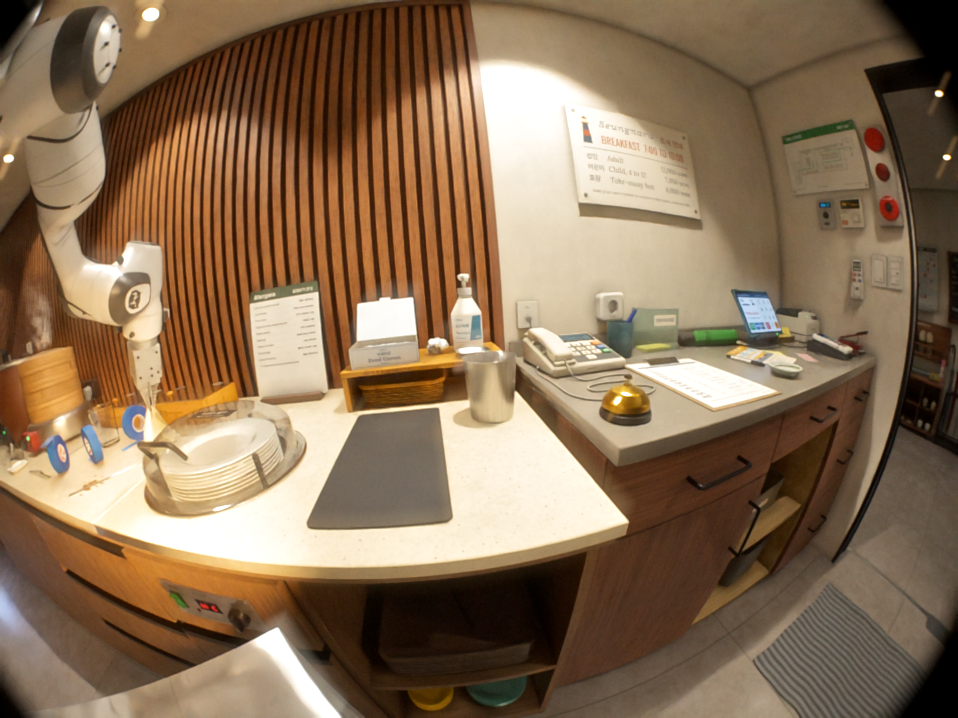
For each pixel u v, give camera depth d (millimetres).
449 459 453
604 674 623
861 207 411
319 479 409
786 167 726
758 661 410
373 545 285
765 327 755
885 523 464
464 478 401
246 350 814
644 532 417
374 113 686
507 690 573
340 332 828
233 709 102
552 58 677
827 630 318
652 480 390
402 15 587
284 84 614
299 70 607
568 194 801
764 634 495
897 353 376
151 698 70
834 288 663
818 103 387
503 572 625
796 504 609
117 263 287
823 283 717
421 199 781
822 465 539
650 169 783
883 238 355
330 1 496
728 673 439
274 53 567
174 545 238
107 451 437
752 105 735
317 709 126
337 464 443
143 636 323
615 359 678
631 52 673
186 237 691
